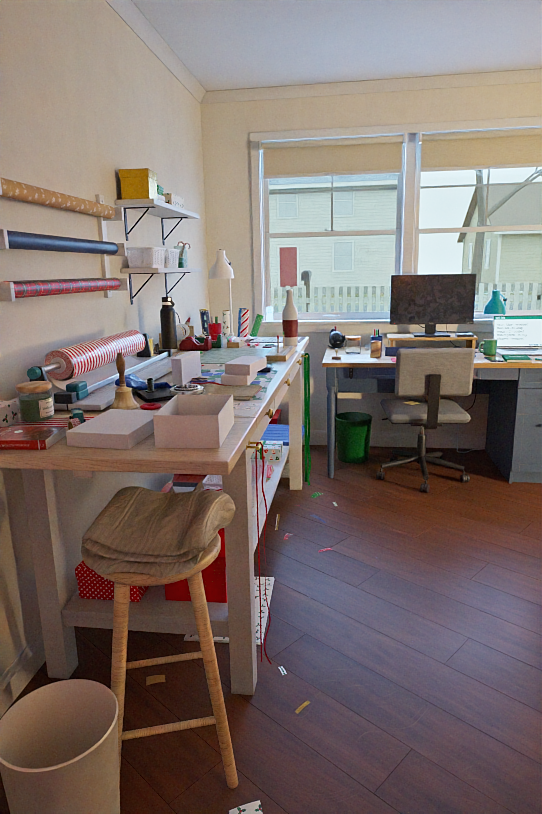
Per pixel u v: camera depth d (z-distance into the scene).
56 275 1.978
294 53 3.101
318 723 1.625
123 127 2.535
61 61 1.993
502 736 1.567
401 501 3.160
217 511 1.393
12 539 1.740
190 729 1.613
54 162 1.955
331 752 1.526
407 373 3.126
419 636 1.999
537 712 1.648
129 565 1.290
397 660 1.879
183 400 1.427
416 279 3.667
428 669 1.834
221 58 3.151
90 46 2.209
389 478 3.510
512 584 2.313
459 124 3.583
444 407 3.374
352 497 3.230
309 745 1.550
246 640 1.696
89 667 1.876
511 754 1.508
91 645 1.988
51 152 1.935
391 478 3.510
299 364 2.901
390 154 3.669
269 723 1.628
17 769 1.075
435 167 3.642
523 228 3.731
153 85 2.905
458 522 2.885
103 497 2.379
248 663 1.714
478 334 3.879
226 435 1.320
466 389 3.133
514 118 3.532
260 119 3.758
